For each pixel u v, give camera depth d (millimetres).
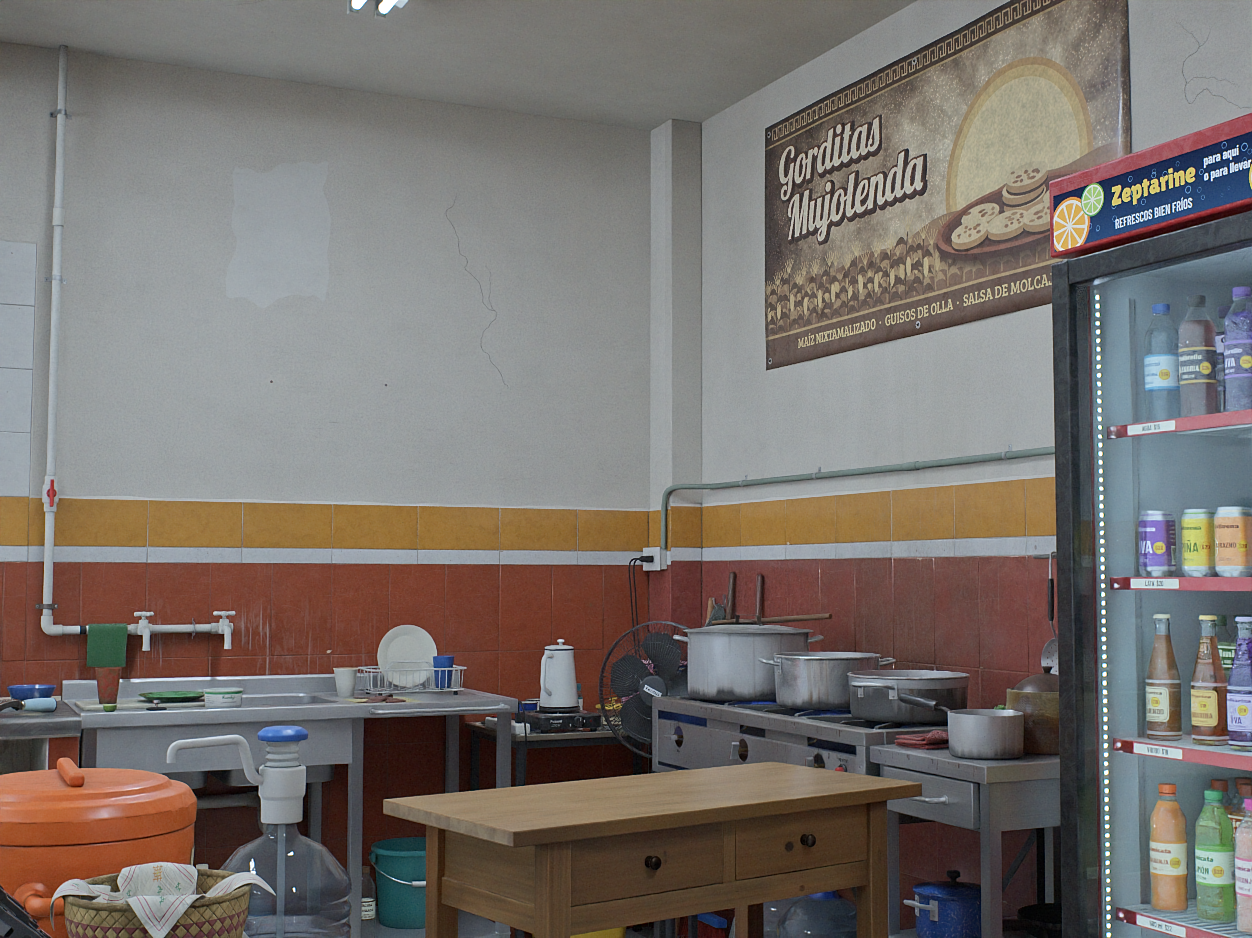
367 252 5366
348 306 5324
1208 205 2554
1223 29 3458
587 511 5656
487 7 4599
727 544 5472
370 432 5330
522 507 5549
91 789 1983
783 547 5121
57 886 1917
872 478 4674
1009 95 4129
